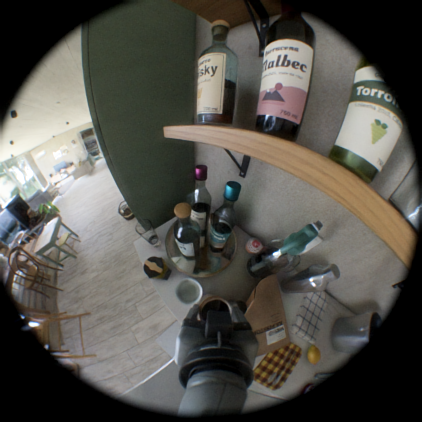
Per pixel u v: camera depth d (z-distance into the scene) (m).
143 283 0.880
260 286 0.257
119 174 0.285
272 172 0.255
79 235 1.131
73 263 0.749
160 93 0.220
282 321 0.156
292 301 0.201
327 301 0.138
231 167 0.361
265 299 0.229
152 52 0.105
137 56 0.095
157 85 0.195
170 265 0.331
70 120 1.621
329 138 0.105
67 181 2.955
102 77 0.085
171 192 0.510
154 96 0.215
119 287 0.771
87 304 0.459
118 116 0.186
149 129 0.277
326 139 0.111
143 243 0.387
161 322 0.590
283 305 0.200
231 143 0.108
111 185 2.437
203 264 0.340
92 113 0.129
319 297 0.167
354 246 0.101
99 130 0.170
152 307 0.696
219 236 0.303
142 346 0.344
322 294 0.168
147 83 0.173
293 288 0.194
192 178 0.564
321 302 0.150
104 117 0.159
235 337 0.056
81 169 2.646
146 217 0.471
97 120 0.151
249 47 0.084
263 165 0.267
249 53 0.097
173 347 0.398
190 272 0.308
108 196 2.042
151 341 0.411
